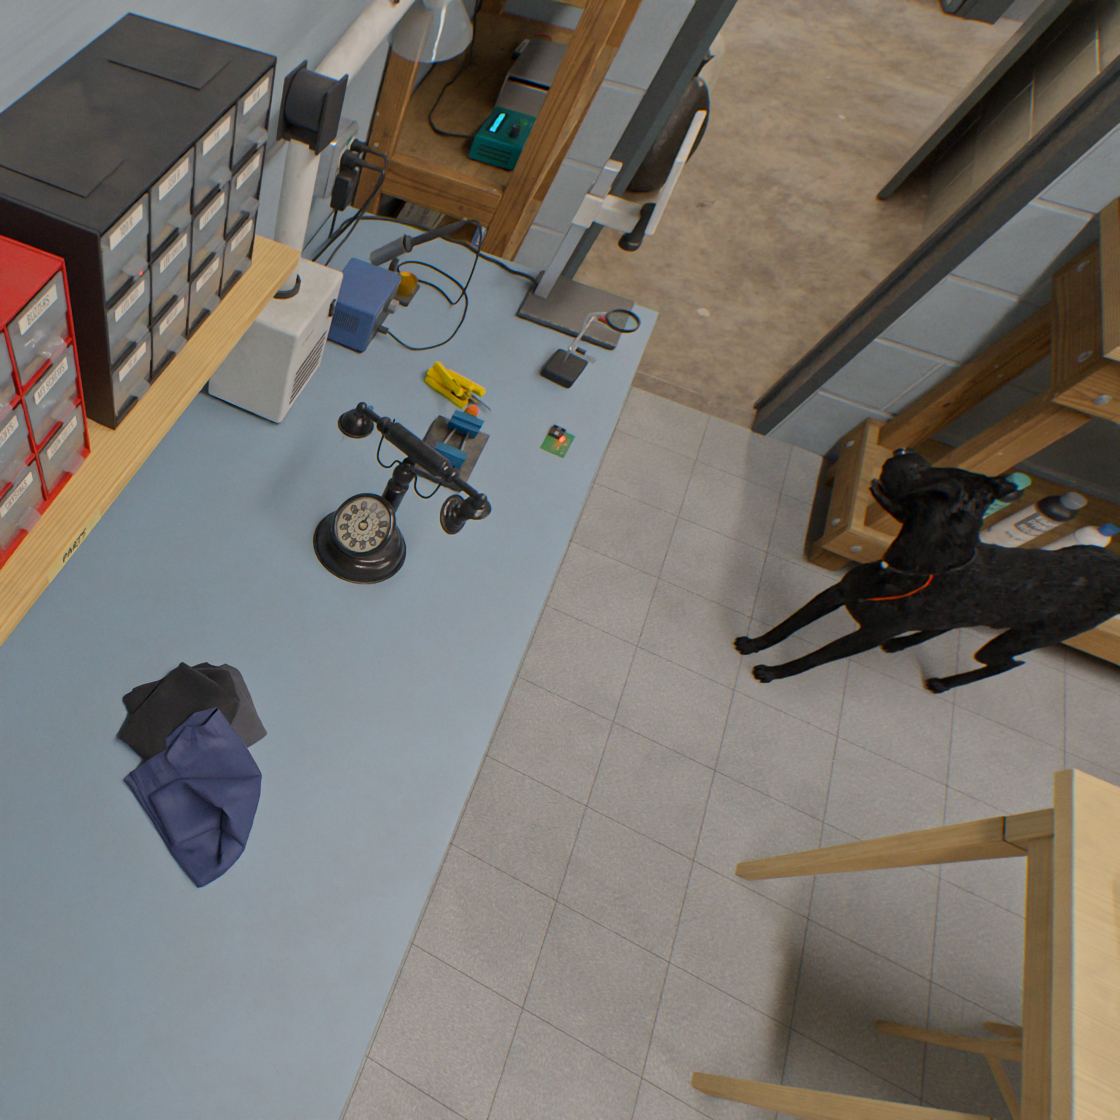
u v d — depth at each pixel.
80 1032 0.854
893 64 3.596
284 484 1.238
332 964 0.890
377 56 1.394
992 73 2.639
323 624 1.112
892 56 3.632
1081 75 2.457
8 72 0.602
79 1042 0.849
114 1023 0.859
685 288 2.797
